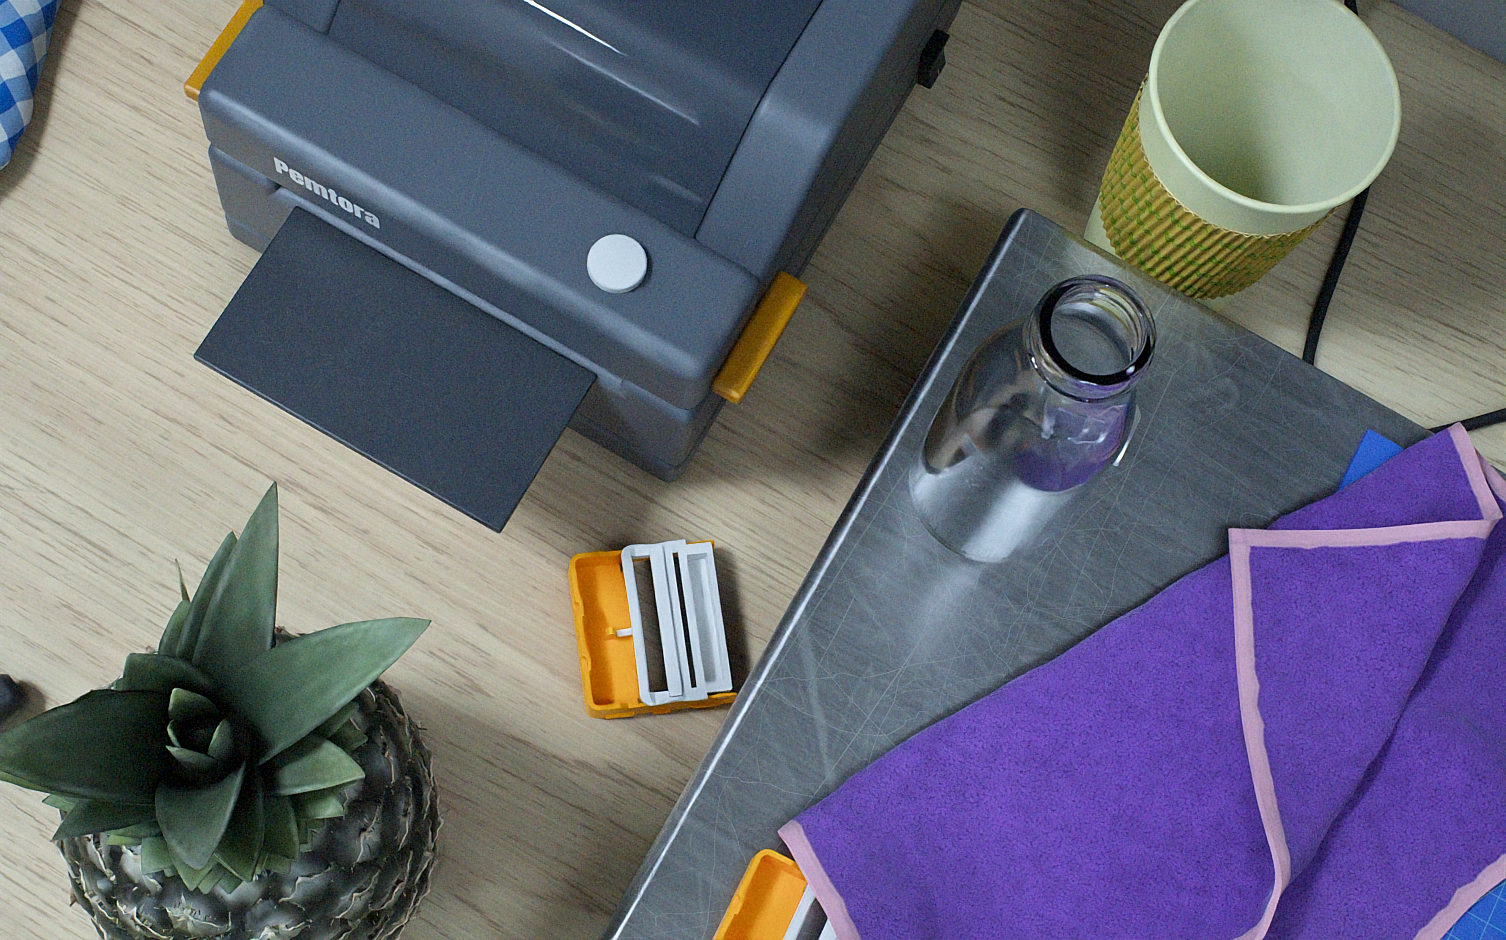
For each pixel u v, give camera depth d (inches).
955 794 30.39
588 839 33.28
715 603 33.85
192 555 33.95
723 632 33.74
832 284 36.21
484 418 31.77
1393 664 31.10
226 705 25.33
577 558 33.91
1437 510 32.19
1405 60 38.43
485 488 31.48
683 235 30.79
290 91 30.81
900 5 30.31
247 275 35.32
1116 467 32.31
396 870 28.42
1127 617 31.21
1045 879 30.30
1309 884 30.60
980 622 31.45
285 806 24.55
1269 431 32.70
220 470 34.37
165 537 33.99
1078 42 37.92
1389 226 37.48
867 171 36.85
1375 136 32.08
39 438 34.24
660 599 33.71
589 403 33.17
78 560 33.76
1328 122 33.54
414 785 28.93
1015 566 31.74
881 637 31.26
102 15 36.37
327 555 34.15
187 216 35.51
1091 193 37.12
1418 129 38.07
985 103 37.42
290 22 31.13
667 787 33.62
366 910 28.40
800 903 29.29
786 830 29.68
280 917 27.35
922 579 31.55
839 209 35.93
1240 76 34.19
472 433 31.69
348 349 31.87
